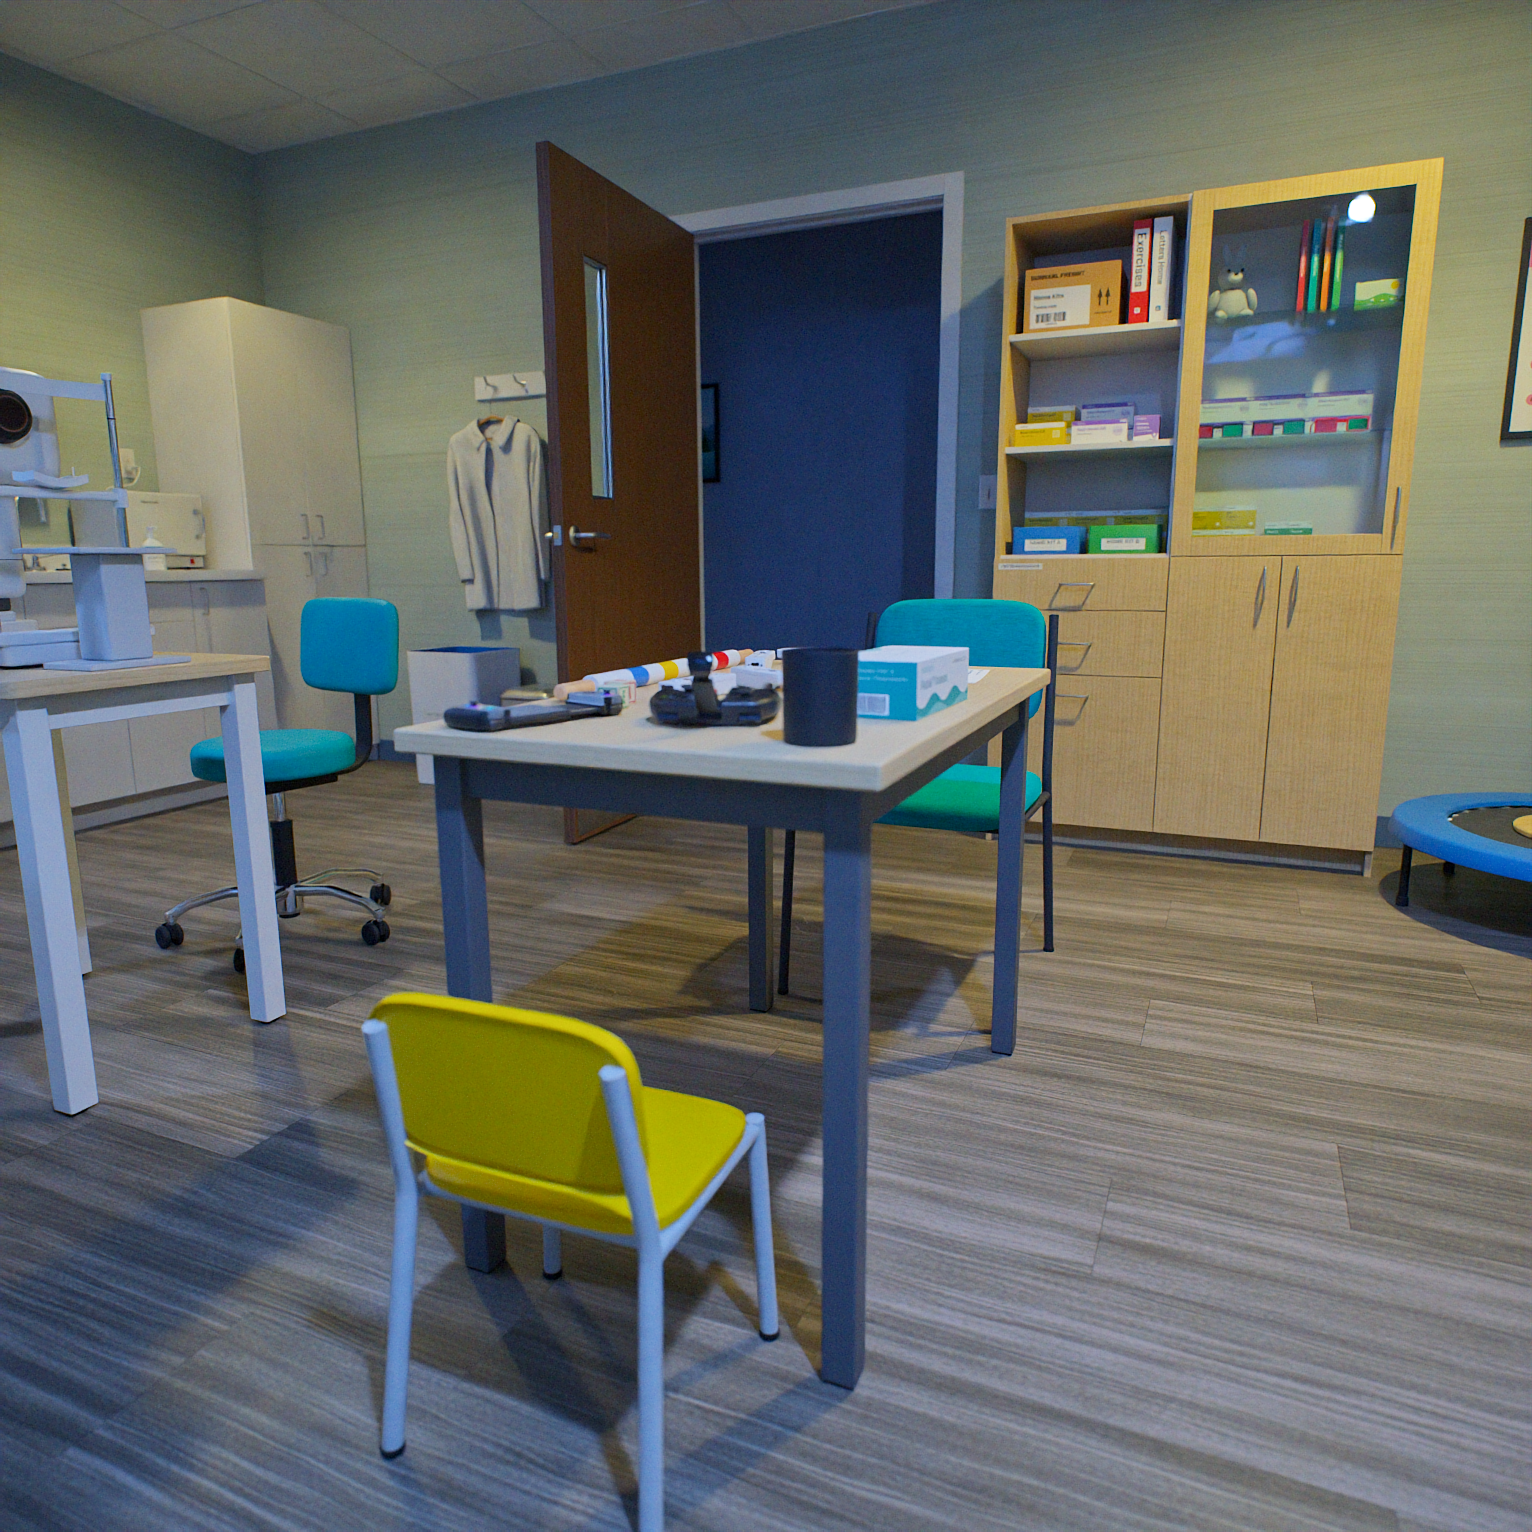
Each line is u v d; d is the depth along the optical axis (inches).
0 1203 61.37
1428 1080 74.61
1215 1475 42.53
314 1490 42.14
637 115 159.20
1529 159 118.01
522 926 107.81
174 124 175.81
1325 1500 41.36
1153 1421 45.22
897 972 94.99
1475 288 121.92
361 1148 66.89
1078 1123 69.24
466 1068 39.30
